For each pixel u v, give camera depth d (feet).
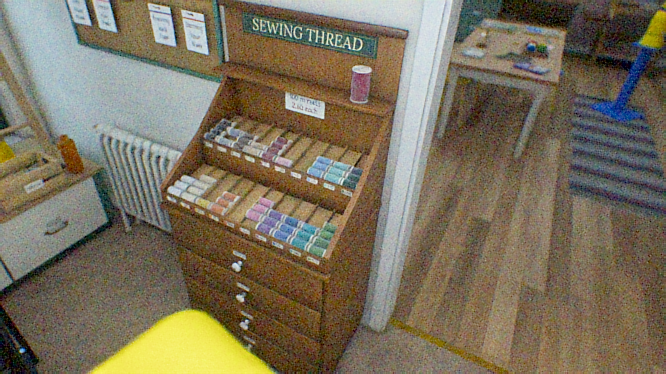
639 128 13.383
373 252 5.711
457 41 21.003
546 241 8.549
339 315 5.036
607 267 7.998
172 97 6.085
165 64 5.706
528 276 7.699
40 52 7.170
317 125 4.967
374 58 4.160
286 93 4.943
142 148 6.606
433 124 4.706
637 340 6.642
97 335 6.235
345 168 4.503
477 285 7.447
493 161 11.180
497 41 12.412
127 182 7.303
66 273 7.204
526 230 8.813
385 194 5.081
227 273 4.964
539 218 9.184
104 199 7.816
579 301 7.256
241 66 4.975
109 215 8.039
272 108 5.174
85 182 7.266
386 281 5.819
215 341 1.588
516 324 6.784
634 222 9.233
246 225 4.436
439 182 10.189
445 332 6.588
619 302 7.283
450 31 3.930
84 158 7.633
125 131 7.152
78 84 7.109
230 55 5.063
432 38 3.809
